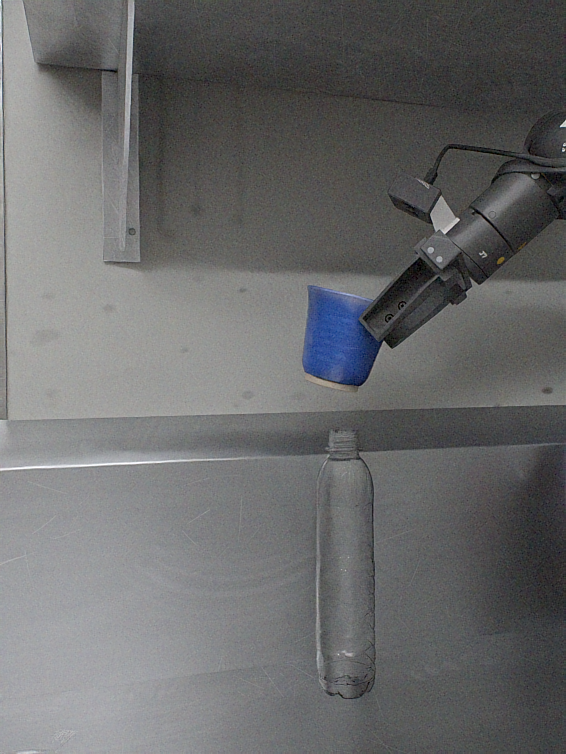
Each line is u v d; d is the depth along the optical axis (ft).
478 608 2.413
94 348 2.208
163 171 2.267
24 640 1.993
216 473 2.149
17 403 2.144
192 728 1.813
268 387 2.371
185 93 2.286
